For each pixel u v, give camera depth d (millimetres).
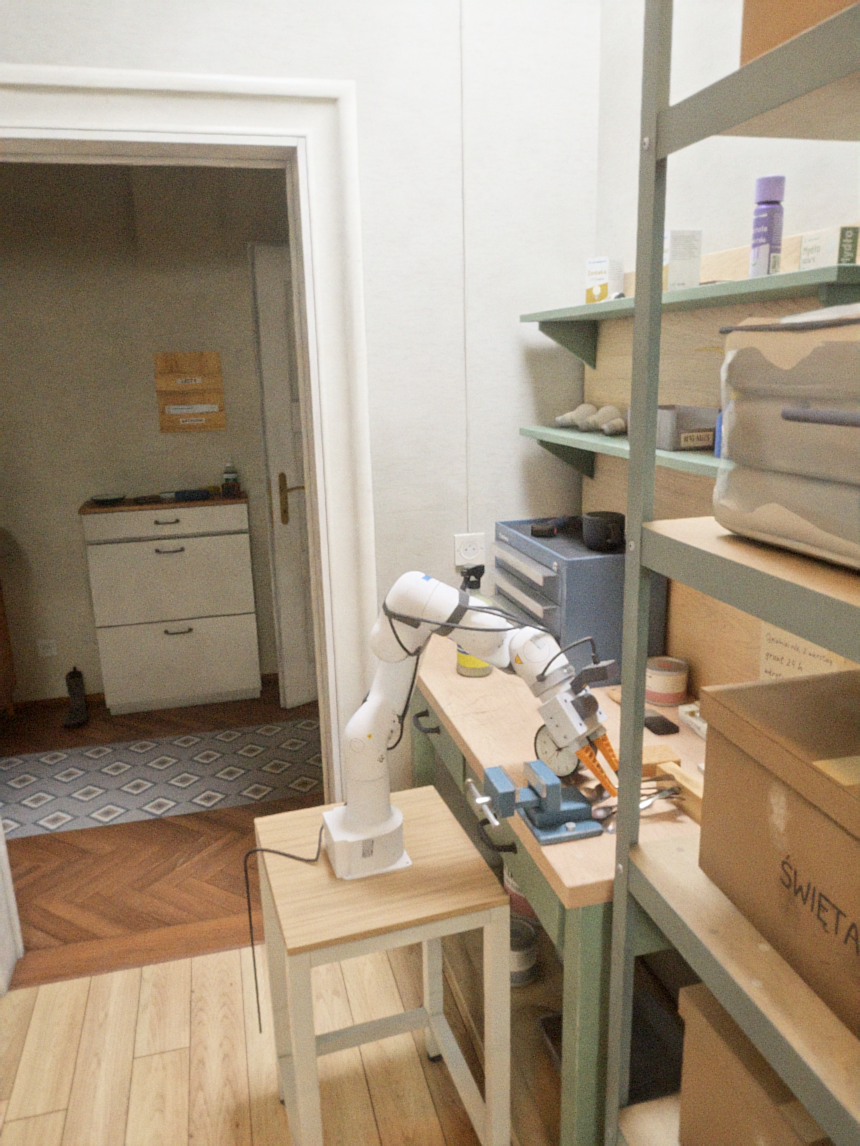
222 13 1807
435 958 1879
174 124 1821
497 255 2076
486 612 1337
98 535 3699
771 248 1281
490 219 2051
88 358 3767
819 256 1171
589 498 2209
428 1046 1943
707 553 850
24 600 3943
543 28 1977
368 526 2126
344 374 2036
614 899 1133
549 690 1327
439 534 2211
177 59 1807
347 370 2035
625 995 1181
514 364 2152
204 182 3716
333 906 1419
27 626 3974
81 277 3684
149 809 3091
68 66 1760
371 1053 1981
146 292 3762
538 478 2243
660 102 897
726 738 975
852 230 1127
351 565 2154
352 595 2174
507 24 1955
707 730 1015
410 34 1909
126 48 1779
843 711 930
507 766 1507
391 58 1911
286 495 3736
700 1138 1110
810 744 855
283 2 1831
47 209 3590
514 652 1349
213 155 1952
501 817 1252
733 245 1587
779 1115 930
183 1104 1858
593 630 1810
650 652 1859
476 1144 1744
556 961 2053
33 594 3947
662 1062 1714
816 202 1366
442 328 2085
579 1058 1270
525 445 2212
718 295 1286
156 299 3779
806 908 851
